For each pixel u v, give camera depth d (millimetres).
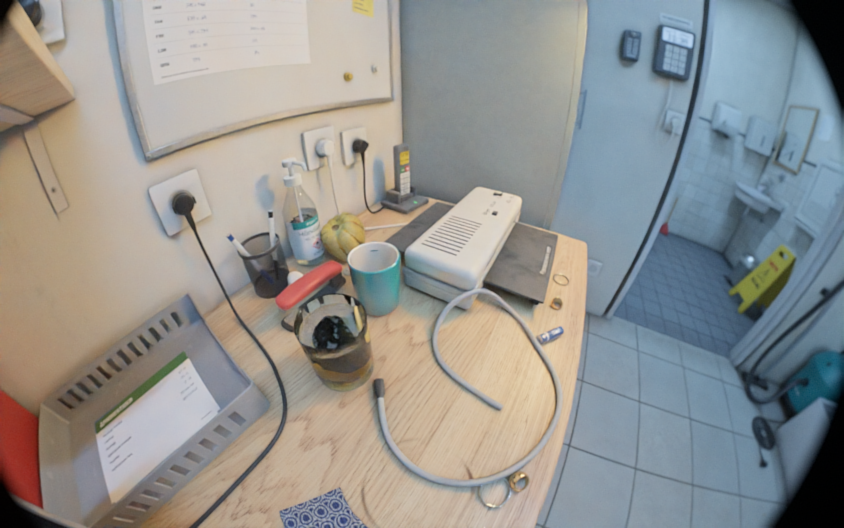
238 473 202
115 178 227
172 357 315
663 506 418
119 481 141
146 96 221
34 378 134
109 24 137
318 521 171
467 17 484
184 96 268
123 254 262
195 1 210
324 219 622
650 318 1181
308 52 409
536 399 279
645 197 860
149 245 297
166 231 310
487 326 387
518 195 662
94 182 202
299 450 236
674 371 866
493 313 408
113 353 249
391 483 211
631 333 1122
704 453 497
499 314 405
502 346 354
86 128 170
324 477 213
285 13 332
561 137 522
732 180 1359
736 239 1464
